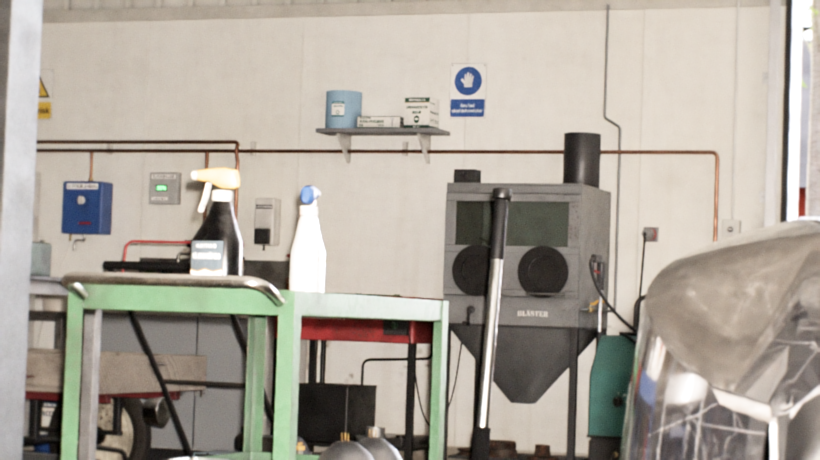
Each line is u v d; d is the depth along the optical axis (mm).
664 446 1209
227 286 3413
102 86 11388
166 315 10562
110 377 7880
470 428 10482
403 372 10634
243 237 11016
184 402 10424
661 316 1257
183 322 10455
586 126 10358
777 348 1258
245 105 11060
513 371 9918
